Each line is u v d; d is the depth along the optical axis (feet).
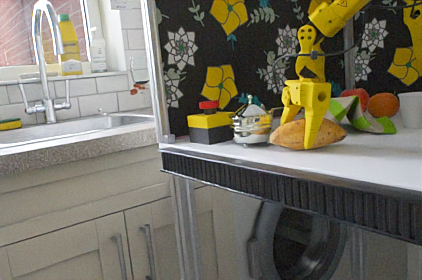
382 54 3.590
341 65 3.827
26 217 2.706
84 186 2.925
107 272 3.053
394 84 3.548
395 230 1.295
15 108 4.336
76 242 2.895
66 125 4.287
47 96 4.287
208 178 2.146
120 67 5.187
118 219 3.074
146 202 3.207
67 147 2.675
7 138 3.957
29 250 2.709
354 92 3.093
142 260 3.224
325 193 1.518
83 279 2.973
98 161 2.947
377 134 2.262
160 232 3.334
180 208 2.736
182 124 2.861
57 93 4.582
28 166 2.540
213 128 2.474
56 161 2.640
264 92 3.288
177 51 2.791
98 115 4.562
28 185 2.674
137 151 3.126
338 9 1.729
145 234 3.222
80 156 2.731
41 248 2.754
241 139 2.230
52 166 2.756
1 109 4.257
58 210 2.828
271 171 1.736
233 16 3.046
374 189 1.360
